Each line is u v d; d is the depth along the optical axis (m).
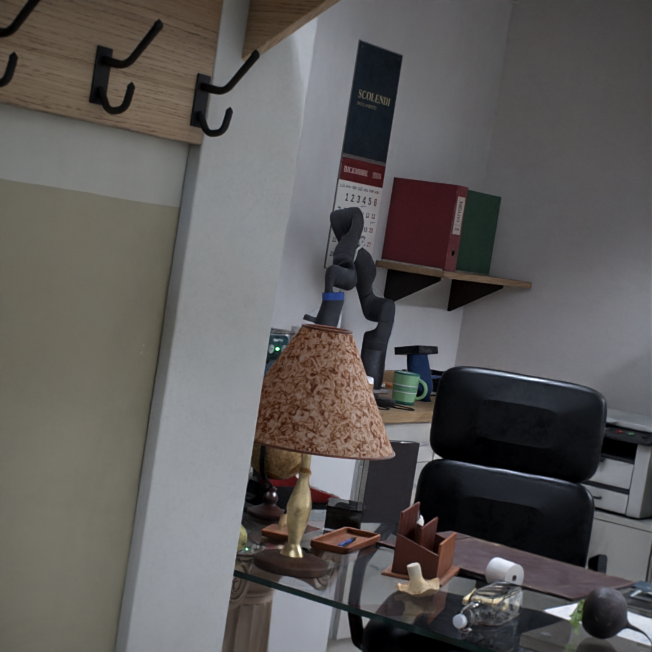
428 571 3.161
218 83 1.666
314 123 5.282
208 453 1.761
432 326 6.211
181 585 1.759
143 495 1.690
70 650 1.645
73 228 1.542
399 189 5.744
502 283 6.003
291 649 4.714
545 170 6.225
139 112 1.570
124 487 1.676
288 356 3.024
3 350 1.488
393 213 5.756
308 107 5.237
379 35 5.533
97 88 1.509
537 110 6.254
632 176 6.021
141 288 1.645
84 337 1.582
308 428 2.933
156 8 1.565
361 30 5.430
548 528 4.113
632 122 6.028
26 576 1.568
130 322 1.639
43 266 1.516
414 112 5.822
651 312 5.960
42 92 1.451
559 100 6.202
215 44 1.654
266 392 3.005
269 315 1.817
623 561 5.424
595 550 5.483
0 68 1.402
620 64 6.064
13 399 1.511
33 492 1.557
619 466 5.470
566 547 4.106
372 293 5.513
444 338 6.312
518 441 4.147
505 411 4.159
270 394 2.993
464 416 4.182
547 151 6.223
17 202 1.472
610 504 5.484
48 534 1.586
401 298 5.809
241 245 1.748
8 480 1.524
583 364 6.108
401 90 5.719
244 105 1.710
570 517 4.110
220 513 1.800
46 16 1.439
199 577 1.785
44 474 1.566
